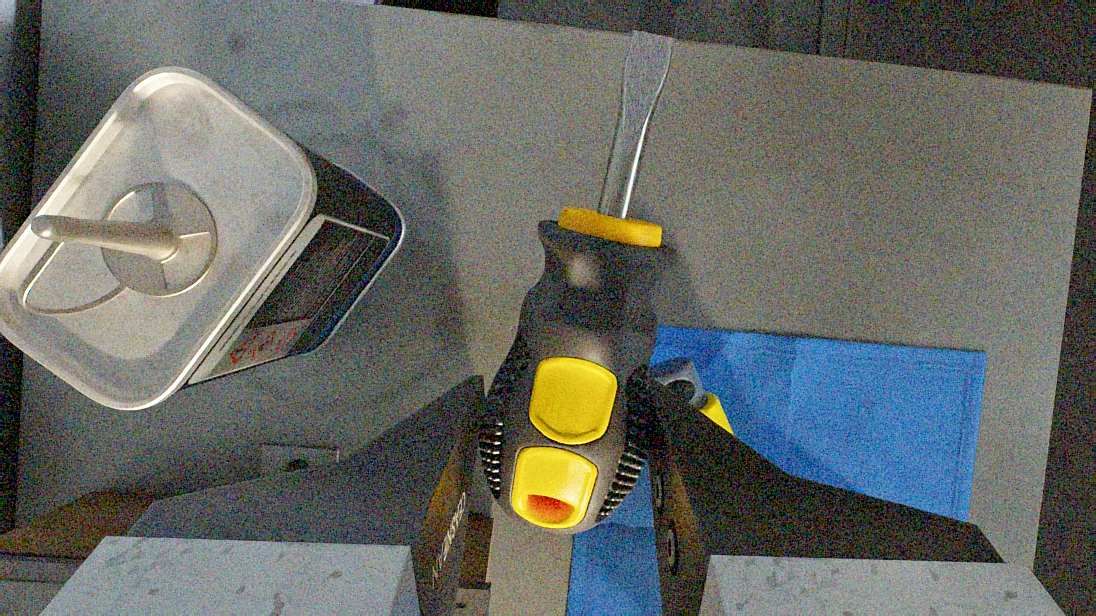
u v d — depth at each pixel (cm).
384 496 8.3
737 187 24.8
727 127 24.7
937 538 7.7
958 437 25.7
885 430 25.5
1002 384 25.8
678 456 9.6
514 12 68.0
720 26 69.3
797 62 24.7
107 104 23.3
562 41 24.1
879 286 25.3
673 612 9.2
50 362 13.3
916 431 25.6
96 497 23.2
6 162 23.6
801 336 25.2
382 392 24.4
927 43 116.3
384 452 9.5
